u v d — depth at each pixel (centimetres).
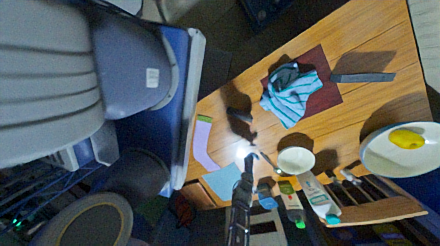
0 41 6.5
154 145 29.6
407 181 124.5
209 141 76.2
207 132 73.4
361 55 46.9
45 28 7.7
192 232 251.2
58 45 8.5
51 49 8.6
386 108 51.4
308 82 51.9
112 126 35.6
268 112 62.1
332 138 60.4
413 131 49.2
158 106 25.1
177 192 221.6
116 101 16.1
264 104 58.3
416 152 52.2
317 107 56.4
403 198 57.3
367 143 50.5
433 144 48.8
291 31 105.6
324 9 71.7
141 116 27.1
